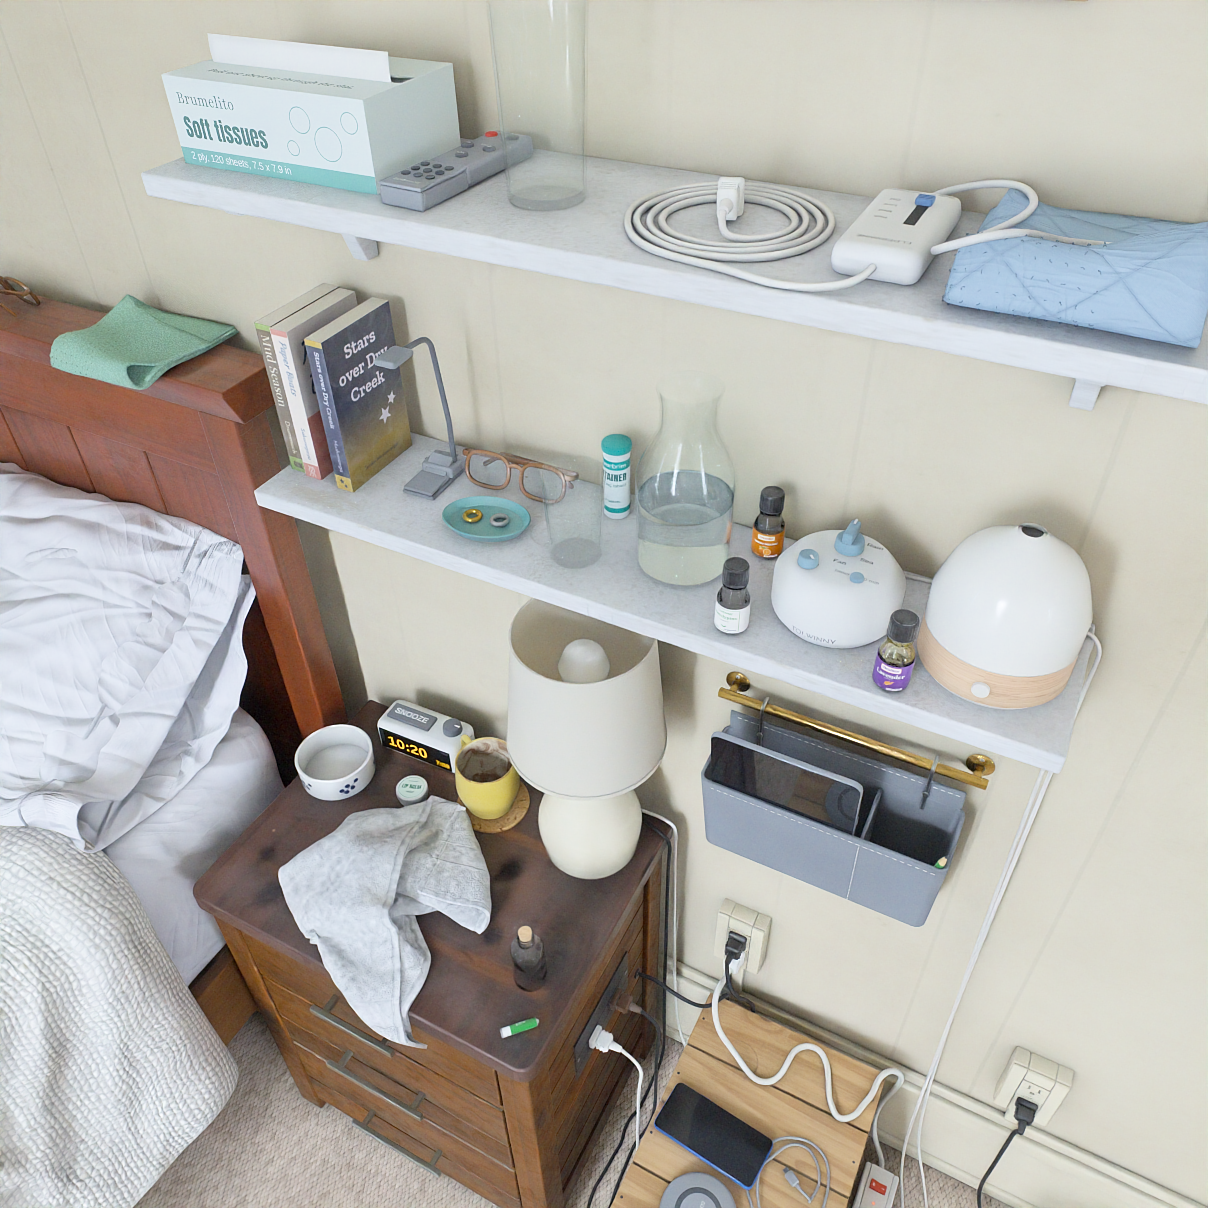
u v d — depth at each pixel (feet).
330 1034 4.577
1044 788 3.292
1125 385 1.886
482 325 3.387
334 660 5.159
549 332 3.272
